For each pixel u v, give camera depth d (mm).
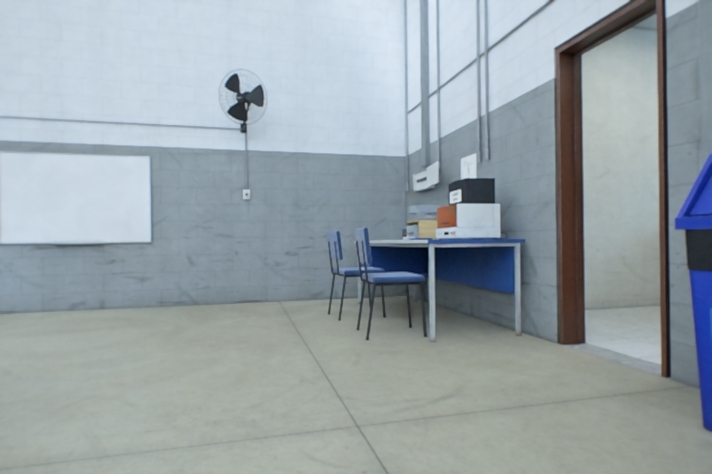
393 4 5934
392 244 4025
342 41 5755
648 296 4807
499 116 3797
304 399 2071
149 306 5158
